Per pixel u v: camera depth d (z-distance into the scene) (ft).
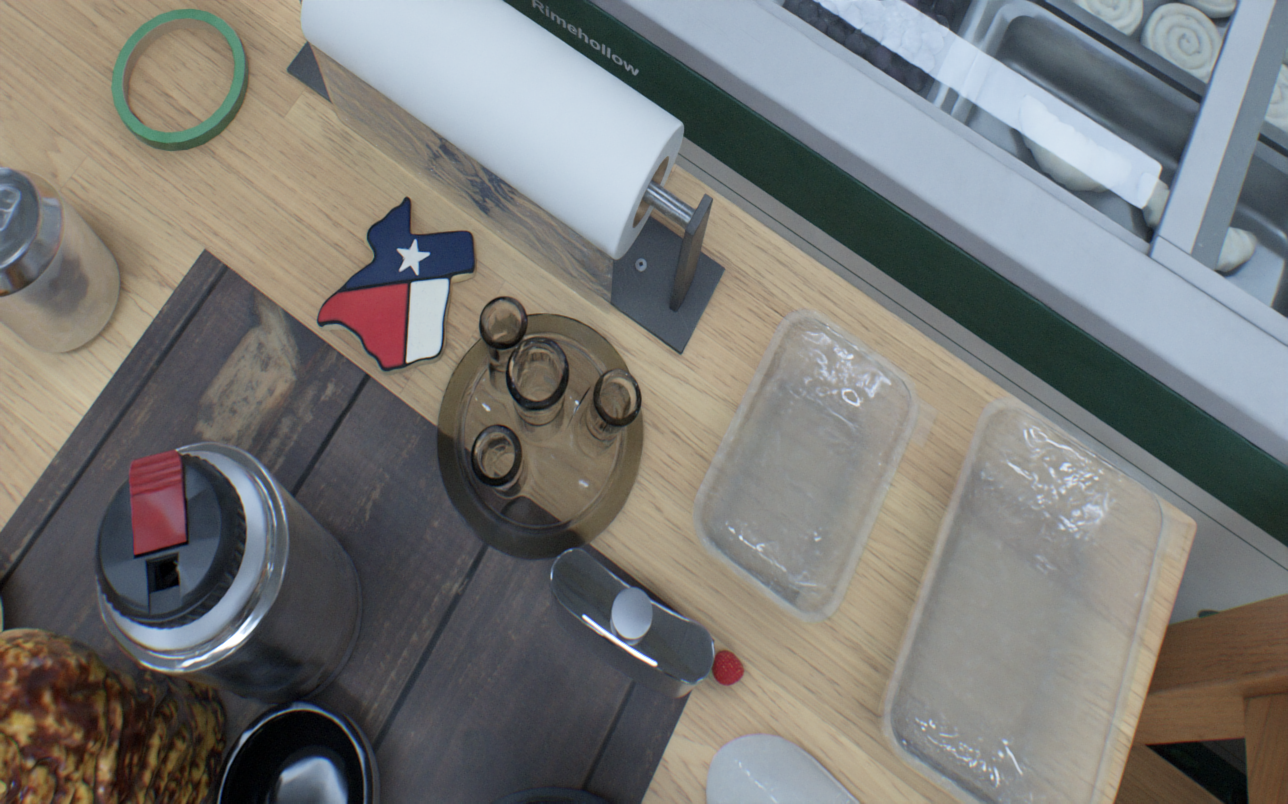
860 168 2.892
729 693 2.296
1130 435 3.059
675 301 2.524
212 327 2.502
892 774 2.261
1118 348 2.792
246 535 1.624
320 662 2.080
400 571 2.338
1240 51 3.067
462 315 2.555
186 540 1.549
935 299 3.149
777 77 2.916
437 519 2.382
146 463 1.572
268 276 2.558
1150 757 3.815
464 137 2.273
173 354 2.474
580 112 2.206
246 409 2.440
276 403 2.450
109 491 2.358
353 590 2.202
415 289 2.539
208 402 2.440
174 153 2.654
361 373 2.487
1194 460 2.959
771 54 2.940
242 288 2.540
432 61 2.250
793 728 2.280
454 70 2.240
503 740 2.233
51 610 2.265
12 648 1.638
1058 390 3.112
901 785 2.254
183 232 2.583
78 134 2.655
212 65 2.746
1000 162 2.871
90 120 2.670
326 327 2.504
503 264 2.607
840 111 2.891
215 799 1.989
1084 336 2.842
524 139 2.213
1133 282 2.769
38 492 2.347
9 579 2.281
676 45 2.987
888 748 2.278
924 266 3.056
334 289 2.557
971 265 2.914
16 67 2.709
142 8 2.791
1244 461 2.824
